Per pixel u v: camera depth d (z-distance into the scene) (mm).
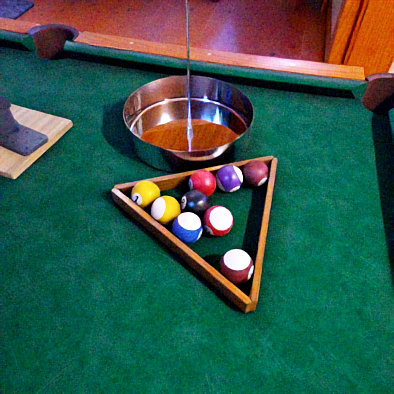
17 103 947
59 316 563
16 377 506
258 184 734
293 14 3321
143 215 660
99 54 1060
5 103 765
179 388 497
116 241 658
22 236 663
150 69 1068
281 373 513
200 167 765
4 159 777
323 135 886
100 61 1090
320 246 660
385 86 1014
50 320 559
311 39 2986
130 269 619
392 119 866
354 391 501
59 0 3393
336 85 966
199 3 3462
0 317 562
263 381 505
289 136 881
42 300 580
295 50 2856
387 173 796
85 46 1079
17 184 752
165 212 645
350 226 694
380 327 562
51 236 664
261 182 731
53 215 698
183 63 1032
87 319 560
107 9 3304
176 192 745
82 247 649
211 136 870
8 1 3305
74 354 526
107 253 641
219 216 632
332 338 548
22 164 769
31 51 1132
